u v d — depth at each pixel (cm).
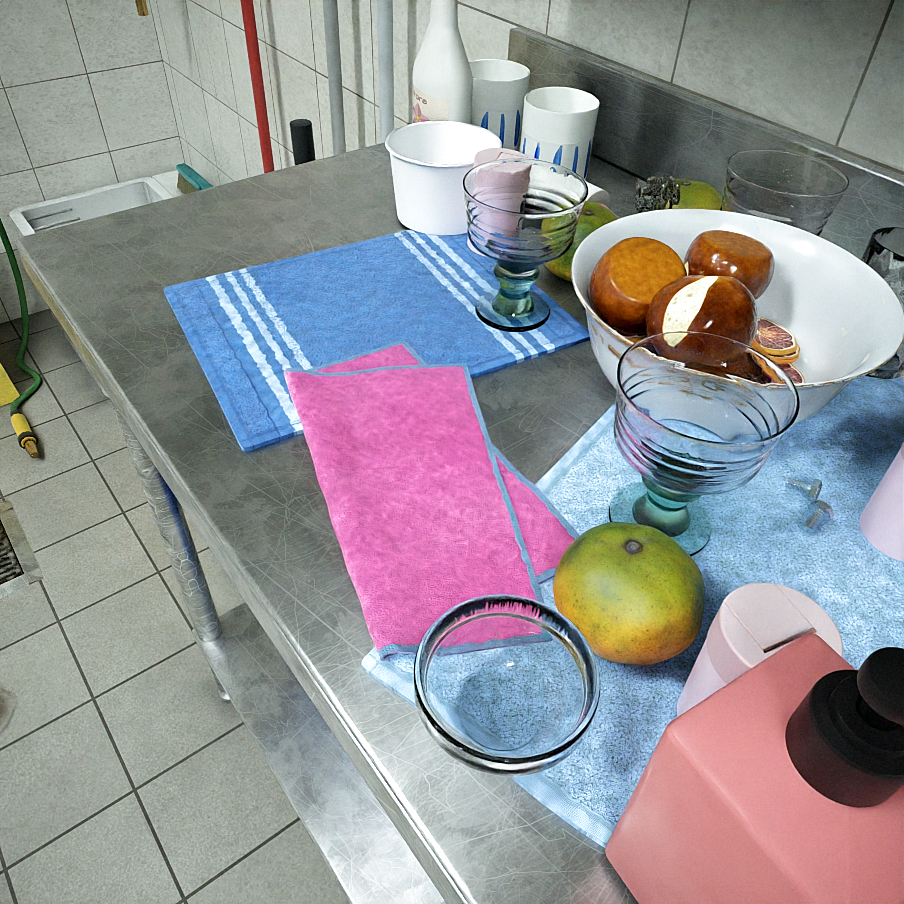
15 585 150.6
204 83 184.1
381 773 37.1
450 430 54.5
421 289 67.8
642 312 51.2
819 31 66.9
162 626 145.2
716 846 25.2
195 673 138.4
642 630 37.1
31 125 190.7
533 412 56.8
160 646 142.1
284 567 45.7
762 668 27.1
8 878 113.2
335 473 50.2
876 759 21.6
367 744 38.0
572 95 82.2
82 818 119.7
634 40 82.4
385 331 63.0
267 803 122.2
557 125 77.3
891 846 22.6
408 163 70.5
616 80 84.3
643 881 31.2
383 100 115.2
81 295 66.1
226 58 168.2
